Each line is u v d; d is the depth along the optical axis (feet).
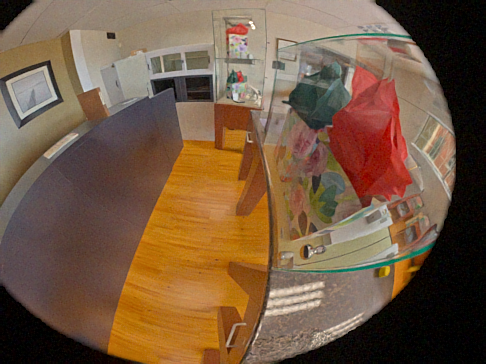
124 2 1.341
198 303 1.702
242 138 7.349
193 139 7.388
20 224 0.476
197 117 6.301
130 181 3.003
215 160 6.025
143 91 5.524
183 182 5.122
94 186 1.933
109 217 2.231
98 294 1.044
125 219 2.740
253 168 2.347
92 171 1.895
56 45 1.810
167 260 2.809
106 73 4.744
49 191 1.062
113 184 2.431
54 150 1.307
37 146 3.023
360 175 0.354
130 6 1.757
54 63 2.378
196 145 7.009
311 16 1.769
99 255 1.674
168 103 4.504
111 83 5.214
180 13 3.341
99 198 2.031
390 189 0.191
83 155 1.690
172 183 5.101
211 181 5.098
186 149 6.780
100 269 1.525
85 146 1.713
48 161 1.154
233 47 3.233
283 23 2.968
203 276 2.419
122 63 4.360
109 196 2.300
